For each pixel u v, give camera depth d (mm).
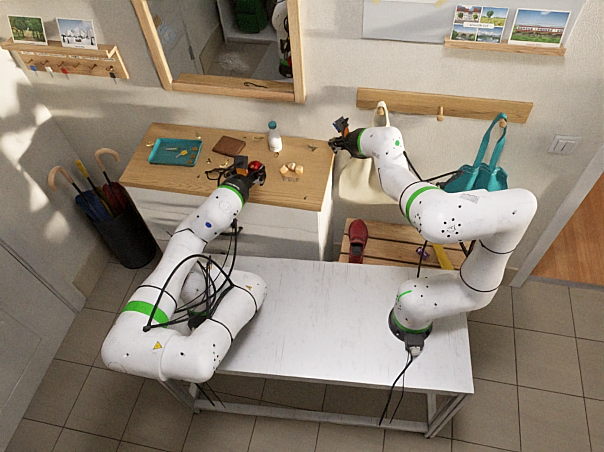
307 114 1806
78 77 1892
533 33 1334
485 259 1259
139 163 1855
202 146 1895
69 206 2340
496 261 1247
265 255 2057
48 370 2349
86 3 1594
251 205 1757
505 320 2388
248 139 1906
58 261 2314
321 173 1776
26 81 1955
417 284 1418
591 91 1480
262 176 1528
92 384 2296
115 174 2413
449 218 1073
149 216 1980
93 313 2527
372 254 2136
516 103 1555
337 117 1787
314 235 1840
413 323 1457
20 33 1726
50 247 2243
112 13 1606
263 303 1682
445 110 1636
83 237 2487
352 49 1533
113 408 2222
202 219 1340
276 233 1885
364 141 1507
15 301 2066
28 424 2197
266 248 2001
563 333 2332
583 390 2166
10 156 1927
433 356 1537
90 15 1631
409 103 1643
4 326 2022
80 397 2261
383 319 1623
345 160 1975
